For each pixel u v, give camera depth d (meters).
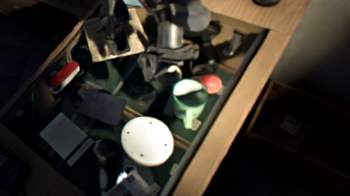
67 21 2.164
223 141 0.831
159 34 0.732
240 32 0.934
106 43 1.124
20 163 0.893
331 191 1.361
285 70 1.545
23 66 2.357
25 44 2.487
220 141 0.833
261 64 0.924
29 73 2.301
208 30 1.041
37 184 0.908
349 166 1.423
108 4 0.978
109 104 0.991
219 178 1.553
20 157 0.973
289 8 1.006
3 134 1.040
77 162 0.905
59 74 1.052
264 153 1.477
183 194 0.786
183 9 0.649
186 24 0.649
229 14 1.058
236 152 1.599
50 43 2.415
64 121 0.992
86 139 0.935
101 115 0.977
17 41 2.533
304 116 1.564
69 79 1.079
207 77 0.899
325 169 1.277
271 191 1.461
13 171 0.884
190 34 1.024
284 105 1.597
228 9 1.071
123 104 0.977
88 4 1.845
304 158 1.312
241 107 0.869
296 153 1.324
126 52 1.075
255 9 1.040
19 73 2.328
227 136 0.835
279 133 1.507
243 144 1.541
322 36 1.290
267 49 0.946
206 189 1.542
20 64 2.378
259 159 1.545
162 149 0.840
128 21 1.155
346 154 1.453
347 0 1.129
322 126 1.536
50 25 2.284
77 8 1.897
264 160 1.522
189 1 0.643
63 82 1.082
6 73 2.366
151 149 0.848
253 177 1.514
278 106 1.582
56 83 1.038
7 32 2.630
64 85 1.074
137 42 1.087
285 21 0.983
